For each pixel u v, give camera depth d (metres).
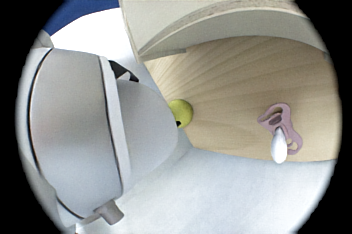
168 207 0.112
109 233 0.057
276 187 0.053
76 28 0.085
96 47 0.141
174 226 0.075
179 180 0.163
